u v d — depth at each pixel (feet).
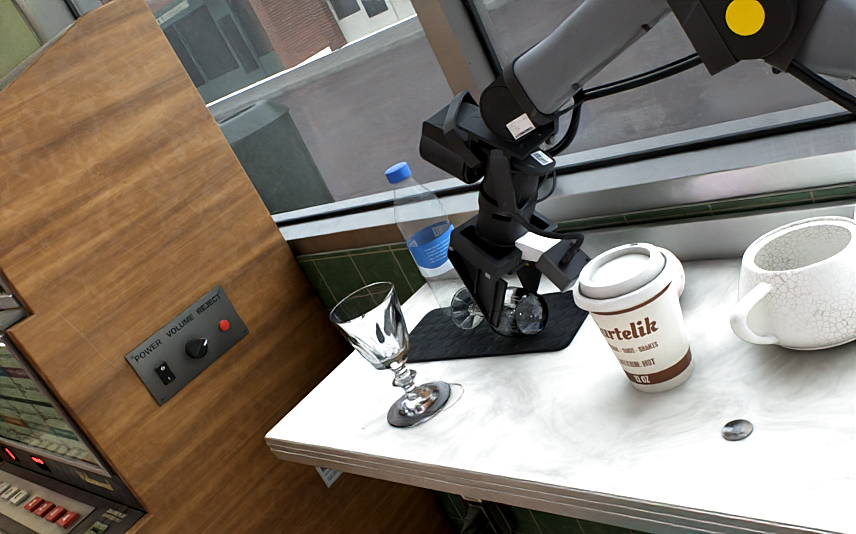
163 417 4.224
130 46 4.147
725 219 2.830
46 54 3.864
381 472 2.915
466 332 3.348
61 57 3.911
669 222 3.005
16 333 3.745
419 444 2.799
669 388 2.419
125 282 4.102
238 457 4.519
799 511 1.824
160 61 4.257
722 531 1.953
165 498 4.222
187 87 4.358
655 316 2.292
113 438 4.043
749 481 1.967
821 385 2.138
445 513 5.614
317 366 4.900
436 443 2.754
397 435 2.919
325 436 3.164
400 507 5.329
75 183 3.943
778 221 2.710
